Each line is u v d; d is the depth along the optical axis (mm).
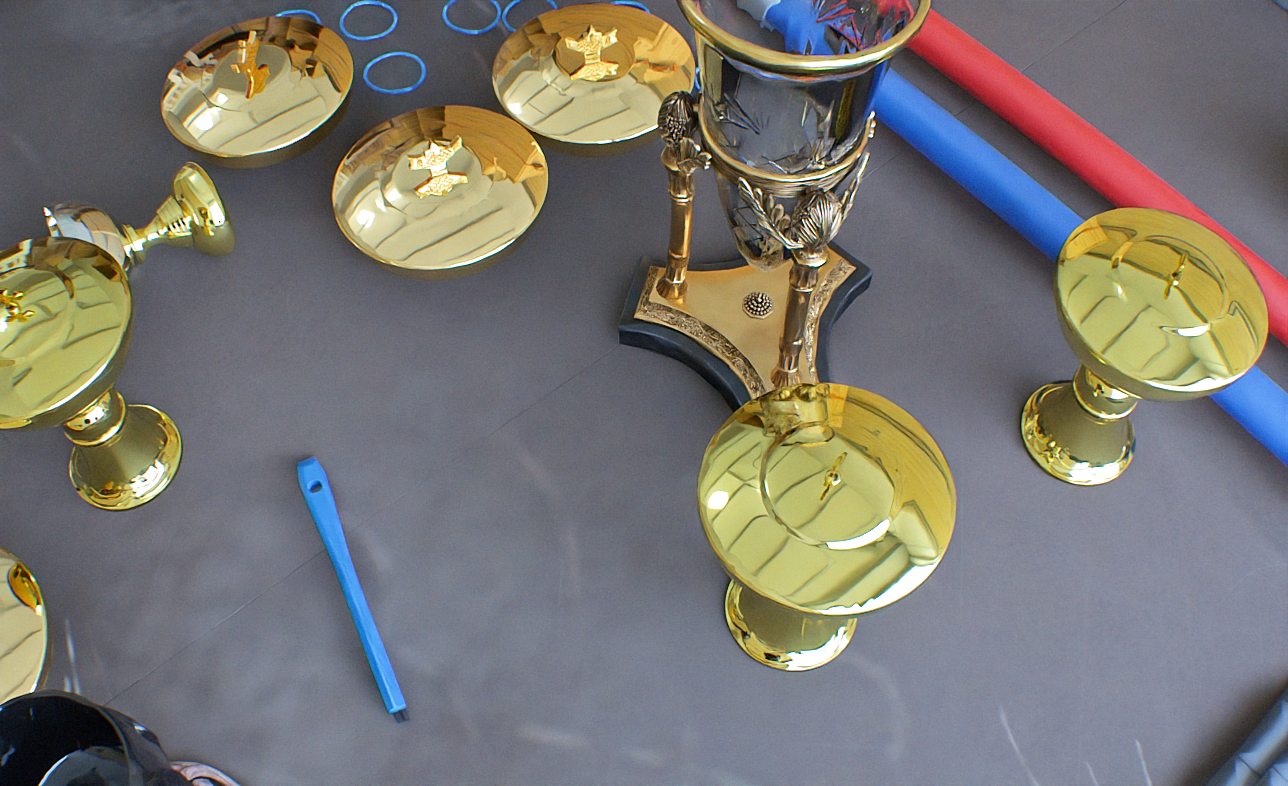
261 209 990
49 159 1025
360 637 778
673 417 887
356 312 936
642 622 807
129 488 842
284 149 954
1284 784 710
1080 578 821
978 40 1093
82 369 689
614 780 753
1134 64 1081
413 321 931
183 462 869
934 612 809
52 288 706
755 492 641
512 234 899
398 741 765
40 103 1062
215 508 850
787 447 650
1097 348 698
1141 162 1018
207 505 851
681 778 753
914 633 802
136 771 558
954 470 864
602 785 751
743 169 692
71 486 858
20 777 611
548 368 909
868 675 787
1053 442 855
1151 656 790
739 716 774
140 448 837
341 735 767
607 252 964
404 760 759
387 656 792
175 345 921
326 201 993
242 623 805
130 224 984
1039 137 982
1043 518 844
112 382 719
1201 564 824
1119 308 702
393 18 1108
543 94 963
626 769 757
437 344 920
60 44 1103
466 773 755
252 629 803
